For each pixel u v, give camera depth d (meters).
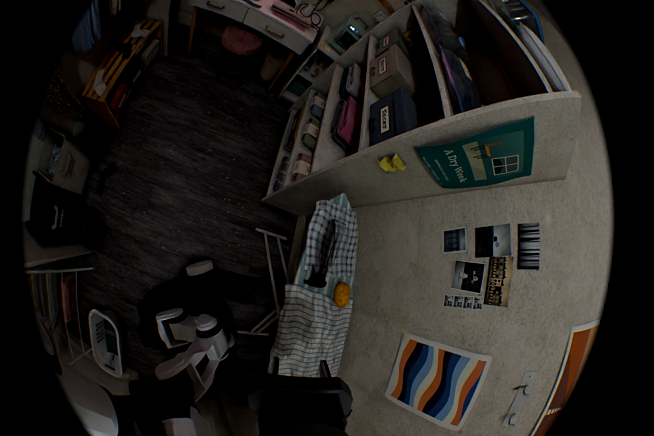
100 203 0.709
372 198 0.934
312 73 1.399
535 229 0.315
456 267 0.565
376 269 0.890
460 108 0.368
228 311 1.294
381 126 0.615
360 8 0.925
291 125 1.600
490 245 0.468
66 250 0.324
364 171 0.706
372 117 0.661
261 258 1.488
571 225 0.165
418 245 0.735
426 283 0.657
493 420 0.194
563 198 0.206
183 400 0.294
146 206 0.973
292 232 1.663
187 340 0.789
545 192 0.286
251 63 1.460
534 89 0.176
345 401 0.158
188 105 1.147
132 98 0.821
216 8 0.673
